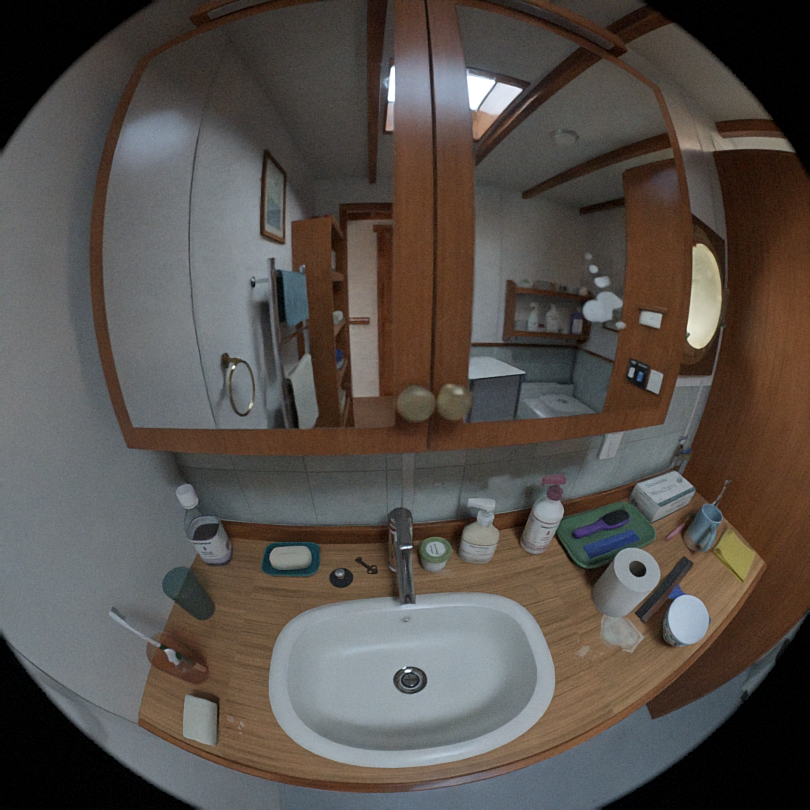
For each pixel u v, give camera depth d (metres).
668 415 0.550
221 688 0.216
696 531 0.384
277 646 0.320
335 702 0.298
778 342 0.252
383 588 0.463
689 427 0.586
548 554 0.509
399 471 0.517
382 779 0.111
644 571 0.324
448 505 0.562
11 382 0.103
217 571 0.449
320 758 0.138
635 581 0.307
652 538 0.454
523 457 0.533
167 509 0.418
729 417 0.460
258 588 0.433
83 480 0.222
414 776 0.116
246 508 0.528
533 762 0.104
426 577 0.487
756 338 0.338
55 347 0.181
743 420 0.402
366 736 0.226
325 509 0.540
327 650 0.396
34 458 0.135
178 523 0.443
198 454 0.471
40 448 0.149
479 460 0.524
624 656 0.234
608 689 0.187
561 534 0.537
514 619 0.374
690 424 0.582
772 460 0.270
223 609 0.368
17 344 0.109
